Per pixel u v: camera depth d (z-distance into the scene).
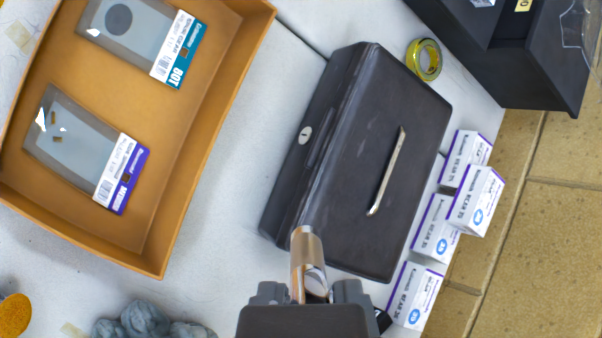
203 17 0.464
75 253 0.369
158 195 0.440
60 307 0.347
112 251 0.367
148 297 0.432
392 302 0.692
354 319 0.110
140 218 0.425
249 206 0.525
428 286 0.696
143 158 0.422
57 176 0.354
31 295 0.320
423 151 0.608
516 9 0.711
